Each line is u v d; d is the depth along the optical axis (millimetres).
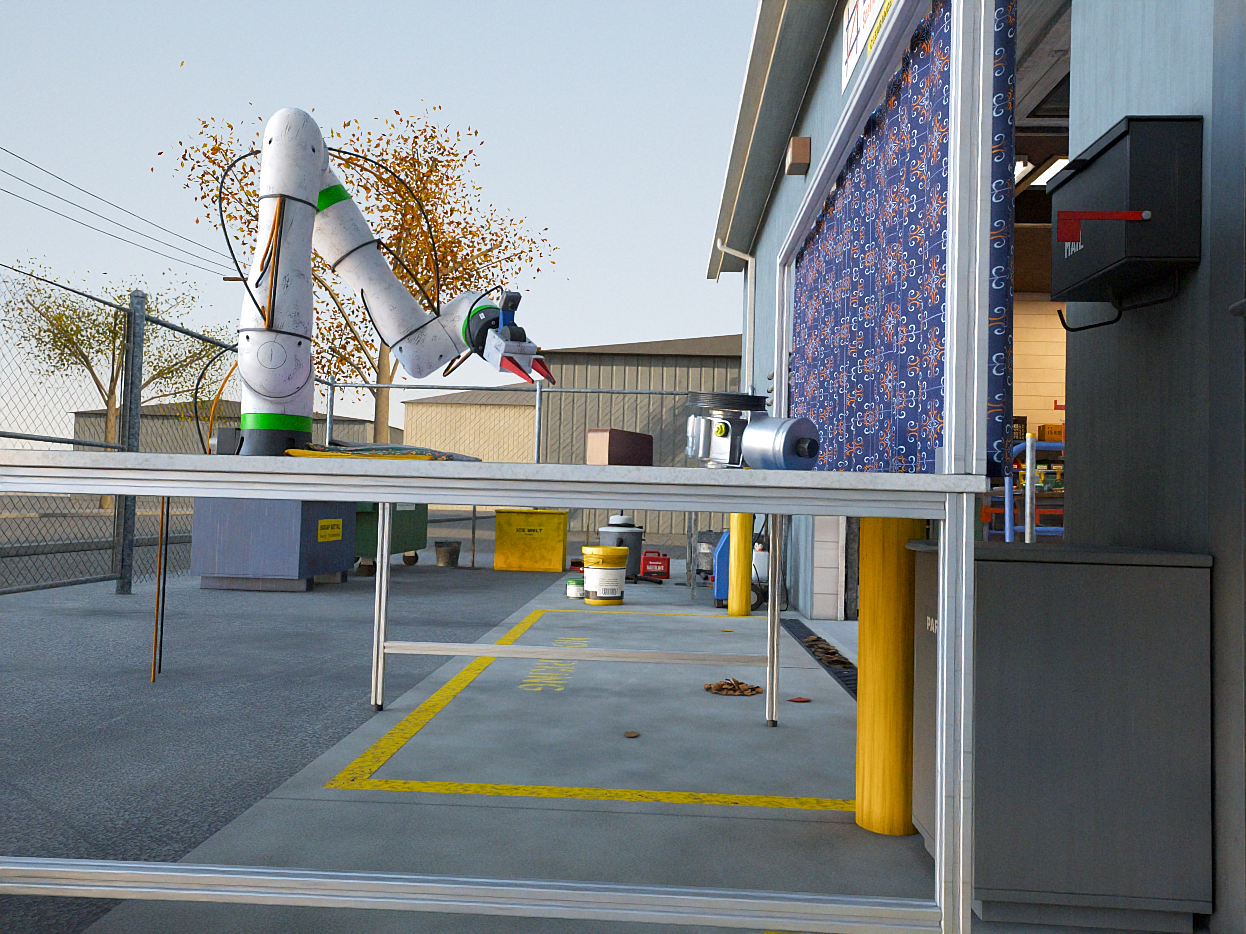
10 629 4541
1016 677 1590
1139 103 1913
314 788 2202
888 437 1740
